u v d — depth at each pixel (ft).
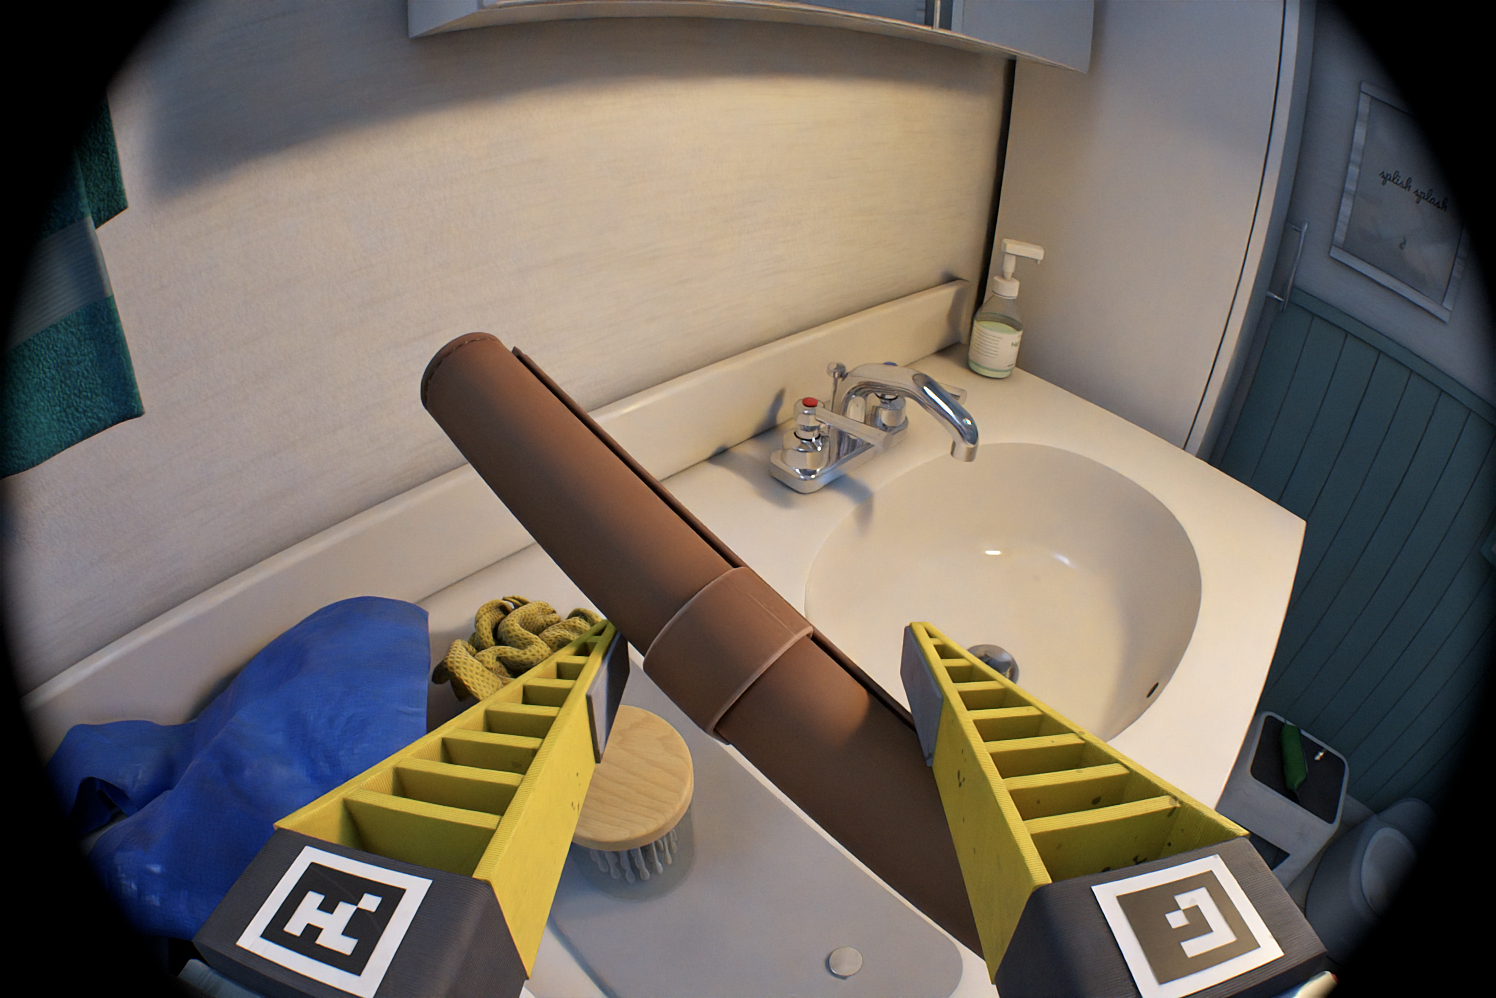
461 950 0.165
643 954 0.939
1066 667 2.051
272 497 1.236
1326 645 3.241
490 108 1.191
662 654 0.385
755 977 0.913
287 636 1.134
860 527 2.043
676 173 1.610
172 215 0.814
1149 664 1.842
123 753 0.920
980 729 0.314
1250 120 1.666
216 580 1.190
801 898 1.039
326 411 1.259
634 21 1.289
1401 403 2.431
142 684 1.035
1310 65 1.993
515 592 1.641
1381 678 2.904
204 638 1.144
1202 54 1.672
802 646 0.395
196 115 0.753
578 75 1.283
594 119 1.374
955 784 0.303
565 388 1.708
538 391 0.469
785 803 1.214
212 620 1.149
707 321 1.943
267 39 0.775
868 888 1.053
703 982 0.903
